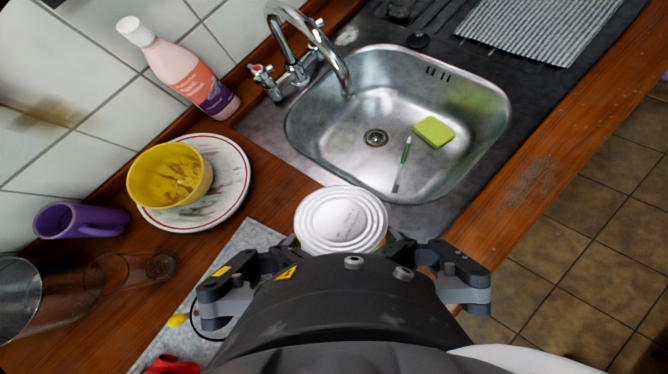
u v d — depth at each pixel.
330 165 0.660
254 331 0.052
